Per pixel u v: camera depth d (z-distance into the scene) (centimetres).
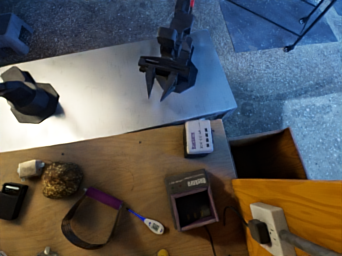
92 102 78.2
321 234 23.1
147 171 55.2
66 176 50.6
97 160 55.7
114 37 176.7
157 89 81.2
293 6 198.1
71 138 73.0
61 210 51.0
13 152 55.6
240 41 180.0
